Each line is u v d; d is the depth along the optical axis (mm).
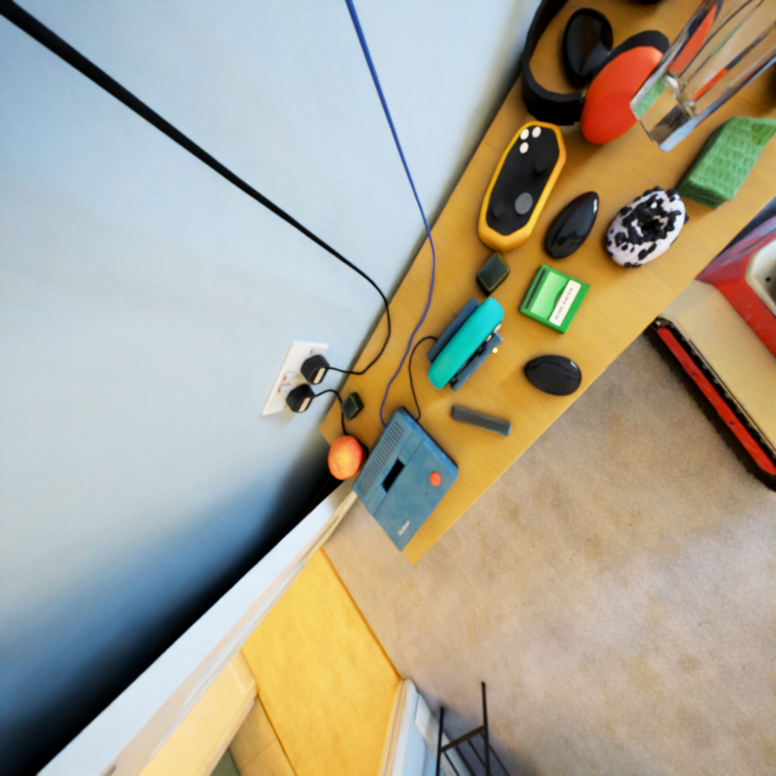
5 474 167
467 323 295
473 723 1054
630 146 298
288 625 1543
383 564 1182
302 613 1474
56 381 159
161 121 107
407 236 410
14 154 104
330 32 165
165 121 108
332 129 205
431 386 434
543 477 853
